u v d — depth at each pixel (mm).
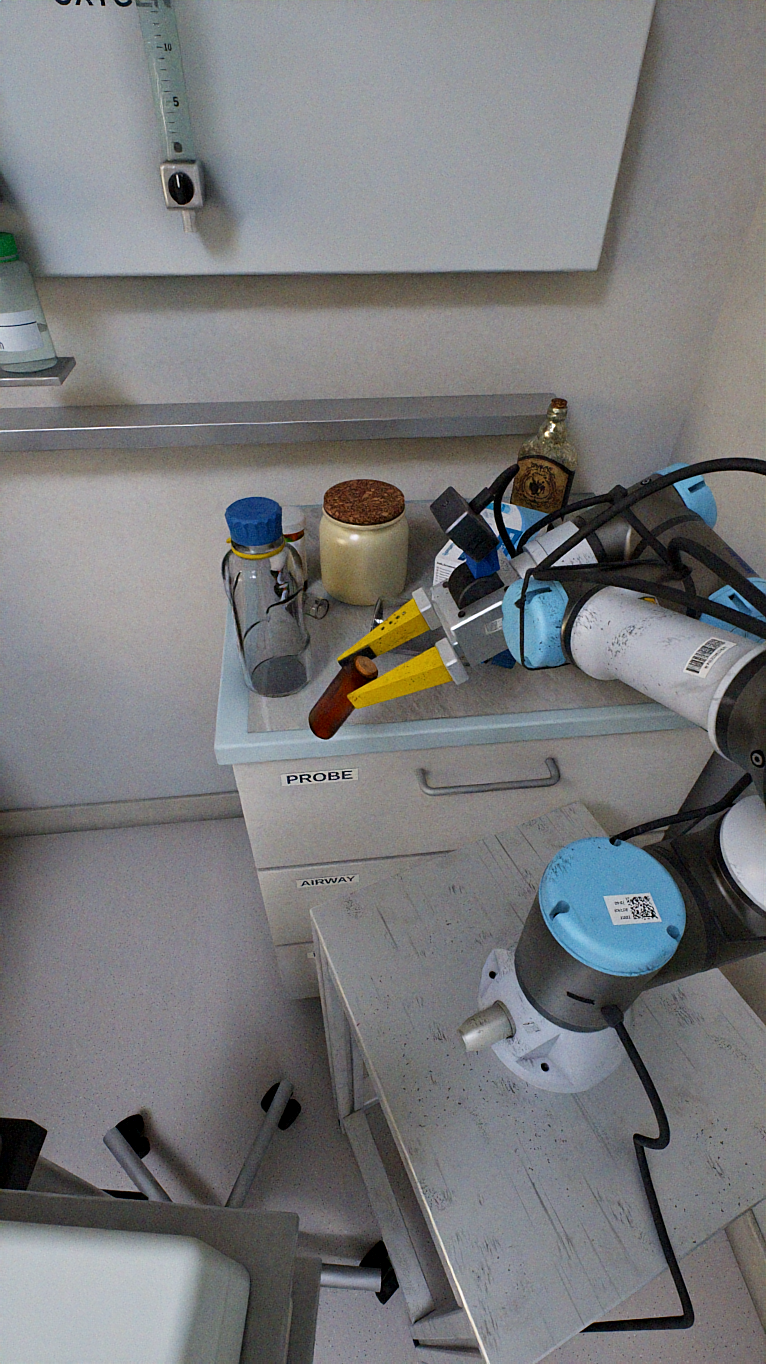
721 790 998
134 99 650
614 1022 416
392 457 1018
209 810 1588
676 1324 433
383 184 721
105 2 602
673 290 895
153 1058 1225
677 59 727
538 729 708
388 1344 951
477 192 736
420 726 695
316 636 802
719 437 944
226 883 1493
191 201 664
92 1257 234
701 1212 450
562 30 650
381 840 848
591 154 723
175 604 1167
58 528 1038
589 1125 487
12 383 746
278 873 876
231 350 884
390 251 766
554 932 402
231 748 672
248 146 685
